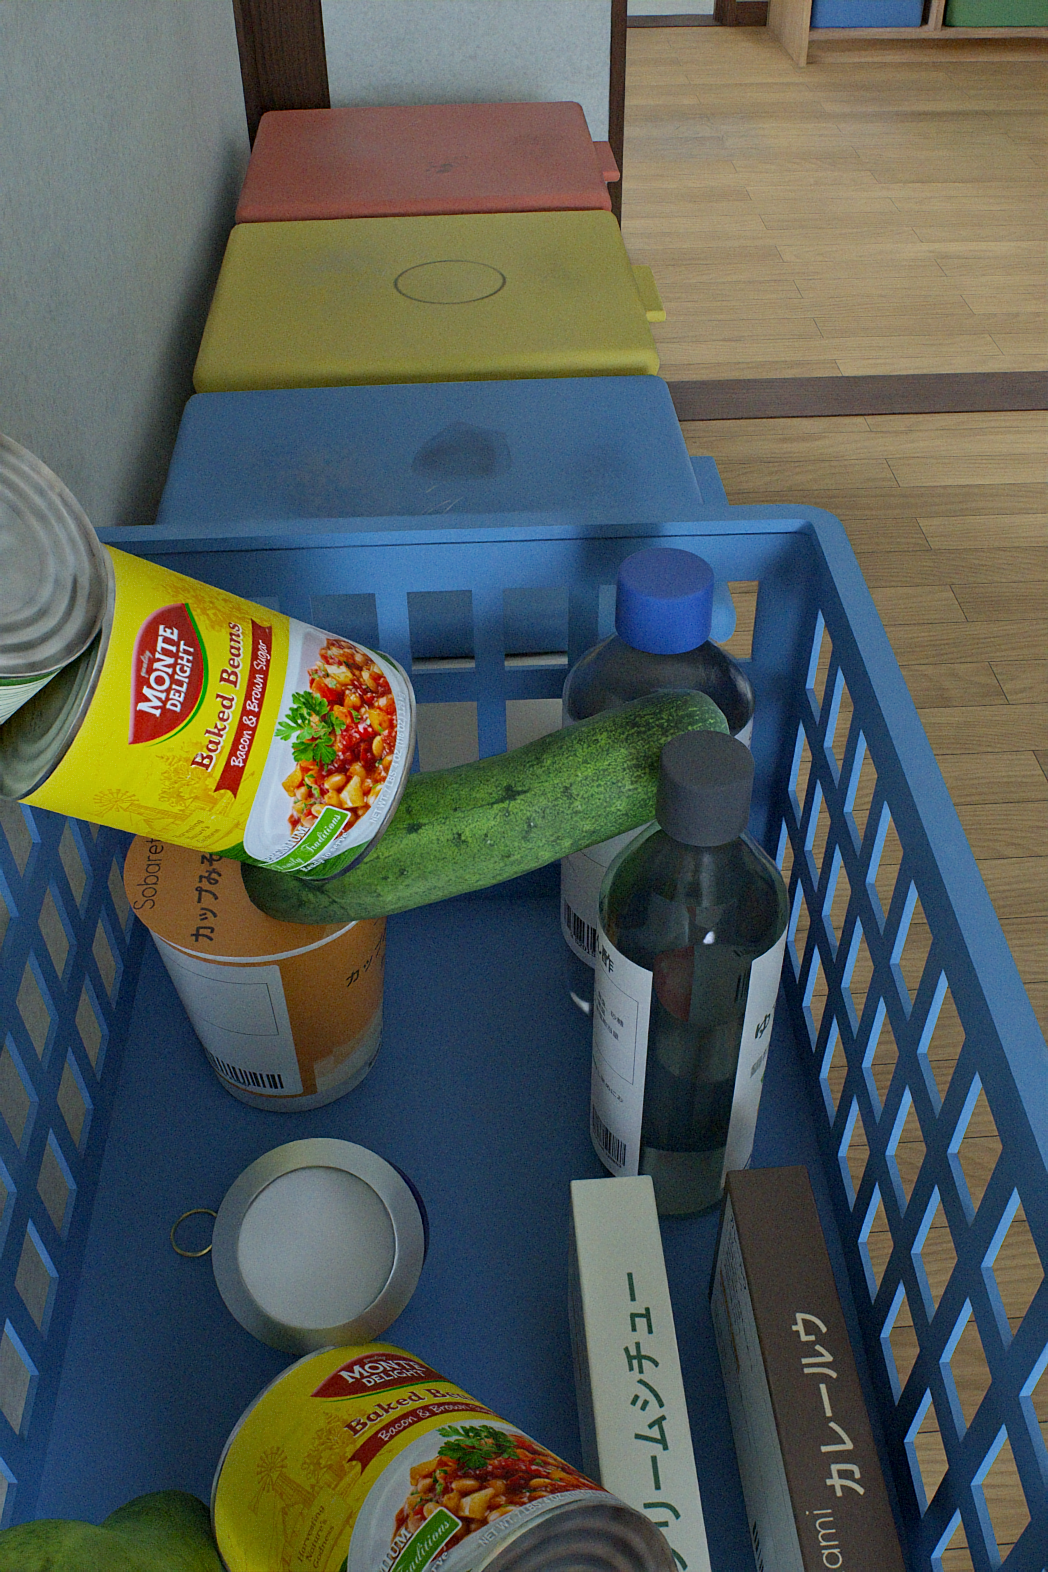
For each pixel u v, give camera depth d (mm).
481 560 538
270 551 531
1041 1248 334
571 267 1161
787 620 561
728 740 422
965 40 3325
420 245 1200
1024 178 2738
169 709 380
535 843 457
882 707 444
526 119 1456
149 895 505
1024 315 2256
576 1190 449
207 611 395
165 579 393
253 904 501
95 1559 275
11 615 357
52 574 371
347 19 1623
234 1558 366
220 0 1440
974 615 1639
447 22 1632
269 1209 402
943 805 411
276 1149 409
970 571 1707
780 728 595
